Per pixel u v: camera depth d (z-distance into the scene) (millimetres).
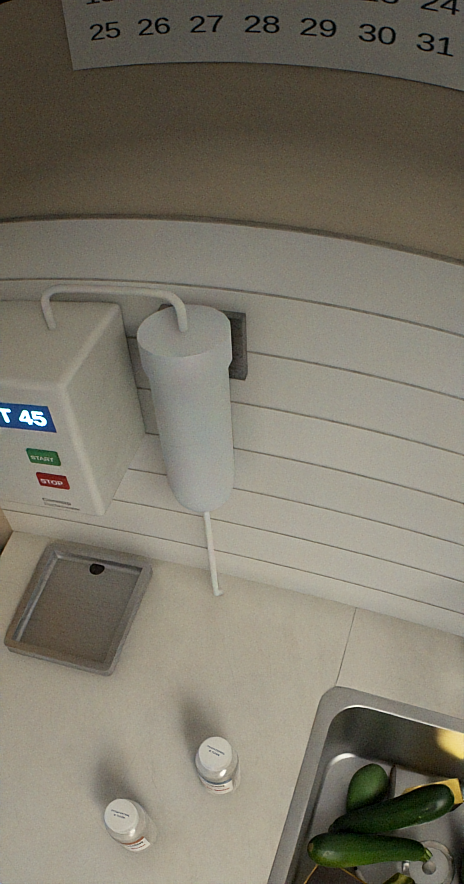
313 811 1049
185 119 349
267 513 824
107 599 980
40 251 496
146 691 938
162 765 904
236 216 438
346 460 690
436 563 814
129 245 478
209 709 927
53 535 1019
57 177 417
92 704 934
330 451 684
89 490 647
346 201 400
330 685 935
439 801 921
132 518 917
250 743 911
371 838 973
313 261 458
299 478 742
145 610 979
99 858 865
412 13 217
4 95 327
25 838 875
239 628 965
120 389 618
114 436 646
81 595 983
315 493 760
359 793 1011
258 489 783
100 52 285
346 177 377
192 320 515
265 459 727
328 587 947
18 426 568
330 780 1067
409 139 328
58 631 965
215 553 948
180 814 882
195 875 856
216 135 361
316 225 430
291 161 374
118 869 860
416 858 995
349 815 996
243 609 975
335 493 749
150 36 269
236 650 954
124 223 454
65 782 899
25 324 540
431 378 545
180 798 889
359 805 1013
